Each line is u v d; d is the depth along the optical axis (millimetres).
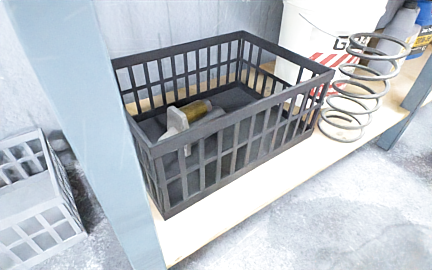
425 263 657
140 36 786
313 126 718
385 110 869
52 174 603
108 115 210
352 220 751
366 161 942
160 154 402
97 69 183
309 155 689
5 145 699
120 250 665
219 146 491
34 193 788
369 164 930
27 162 811
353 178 877
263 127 553
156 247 383
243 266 642
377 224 743
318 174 886
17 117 718
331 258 664
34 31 150
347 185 852
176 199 562
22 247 657
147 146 386
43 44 156
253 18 999
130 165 256
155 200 526
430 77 783
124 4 710
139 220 319
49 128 789
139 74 857
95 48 175
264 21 1040
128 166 255
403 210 782
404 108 880
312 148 712
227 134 740
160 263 421
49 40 157
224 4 890
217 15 899
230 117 459
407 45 585
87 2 157
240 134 742
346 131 775
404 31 936
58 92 177
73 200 723
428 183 868
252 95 900
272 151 649
